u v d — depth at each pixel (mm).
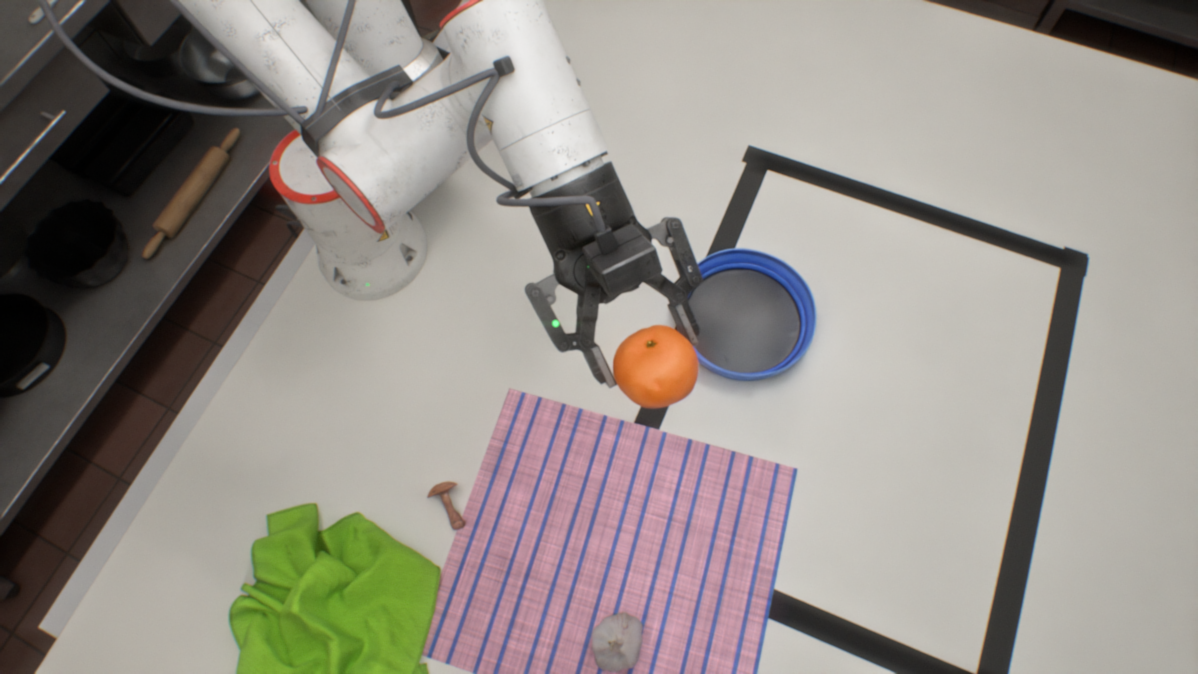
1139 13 2118
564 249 579
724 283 1006
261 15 589
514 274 1025
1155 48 2345
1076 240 1024
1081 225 1034
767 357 959
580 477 900
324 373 970
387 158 598
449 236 1054
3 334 1786
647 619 829
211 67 2088
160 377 1946
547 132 548
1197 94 1130
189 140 2032
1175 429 906
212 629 838
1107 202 1050
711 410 934
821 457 905
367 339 989
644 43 1201
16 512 1630
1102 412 918
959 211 1049
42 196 1966
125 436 1878
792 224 1047
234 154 2006
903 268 1013
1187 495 871
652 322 988
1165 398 923
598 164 577
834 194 1067
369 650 820
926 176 1076
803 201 1063
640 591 842
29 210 1948
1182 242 1019
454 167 643
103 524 1783
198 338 1992
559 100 549
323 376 968
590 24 1222
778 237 1039
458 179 1096
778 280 1001
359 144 598
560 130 550
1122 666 794
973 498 878
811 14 1219
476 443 924
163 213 1864
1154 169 1072
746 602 834
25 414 1699
